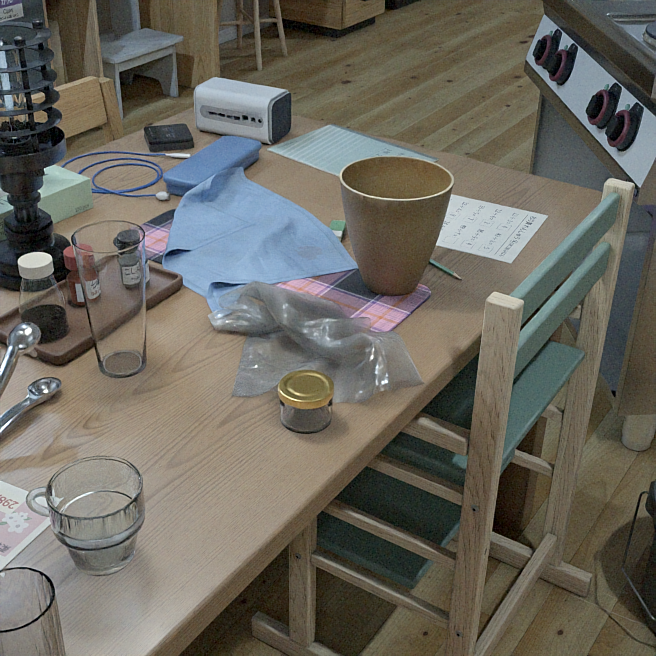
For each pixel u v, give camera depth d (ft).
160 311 4.243
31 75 10.948
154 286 4.386
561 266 4.162
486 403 3.952
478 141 12.303
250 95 5.807
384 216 4.050
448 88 14.038
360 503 5.281
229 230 4.884
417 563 4.914
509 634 5.691
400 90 13.927
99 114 6.162
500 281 4.521
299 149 5.814
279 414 3.634
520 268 4.632
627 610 5.861
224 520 3.152
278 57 15.161
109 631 2.764
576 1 6.831
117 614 2.817
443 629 5.714
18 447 3.445
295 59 15.094
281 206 5.158
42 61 3.945
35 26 4.025
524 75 14.611
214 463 3.391
